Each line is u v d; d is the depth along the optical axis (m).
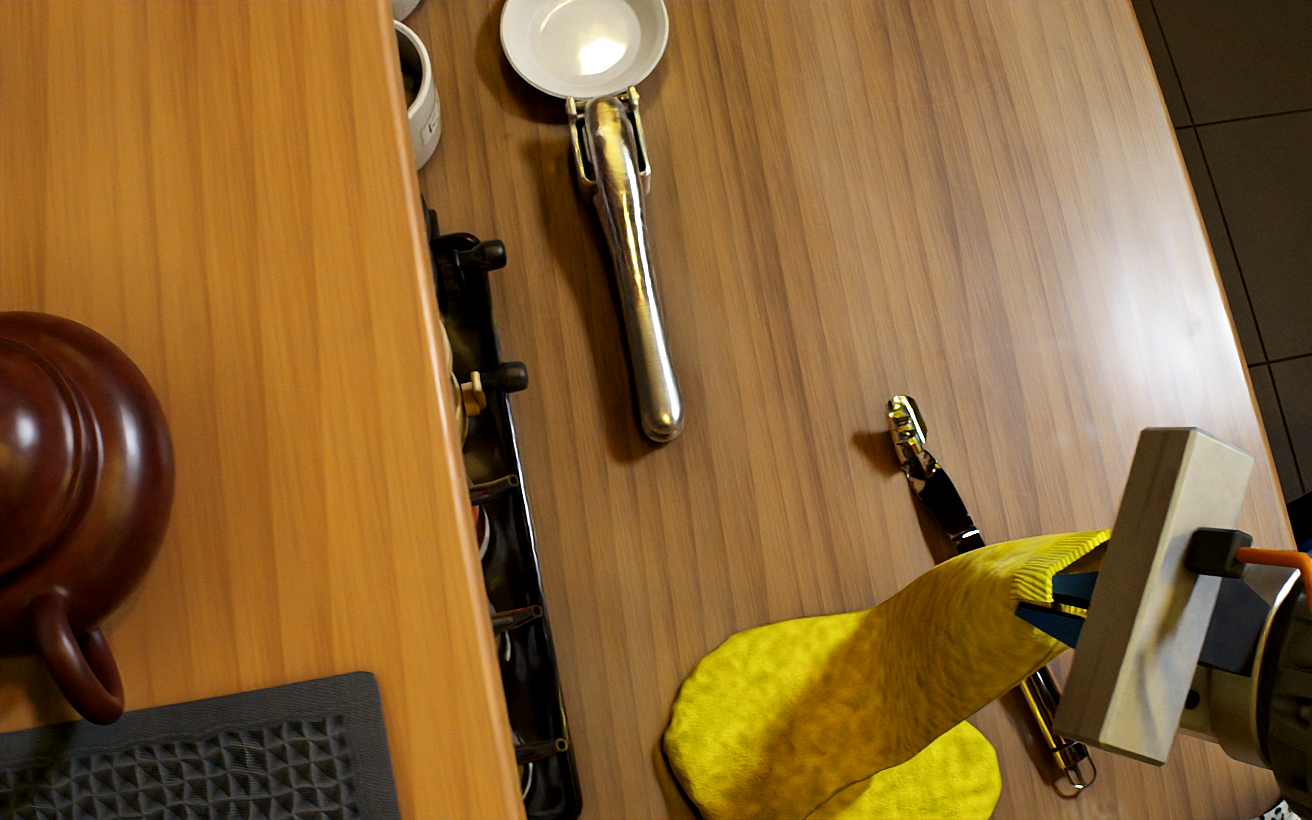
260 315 0.415
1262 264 1.741
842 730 0.736
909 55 0.845
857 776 0.726
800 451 0.785
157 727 0.383
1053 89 0.842
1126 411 0.794
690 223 0.816
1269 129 1.788
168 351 0.412
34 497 0.342
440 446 0.407
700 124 0.831
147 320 0.414
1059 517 0.778
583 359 0.795
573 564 0.768
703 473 0.781
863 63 0.843
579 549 0.770
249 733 0.383
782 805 0.720
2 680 0.388
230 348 0.413
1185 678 0.407
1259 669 0.440
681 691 0.747
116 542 0.360
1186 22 1.823
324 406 0.409
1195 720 0.461
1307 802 0.421
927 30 0.849
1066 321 0.806
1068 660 0.759
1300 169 1.775
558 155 0.825
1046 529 0.777
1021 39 0.849
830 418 0.790
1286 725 0.418
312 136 0.429
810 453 0.785
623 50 0.833
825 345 0.800
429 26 0.844
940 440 0.788
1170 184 0.828
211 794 0.379
